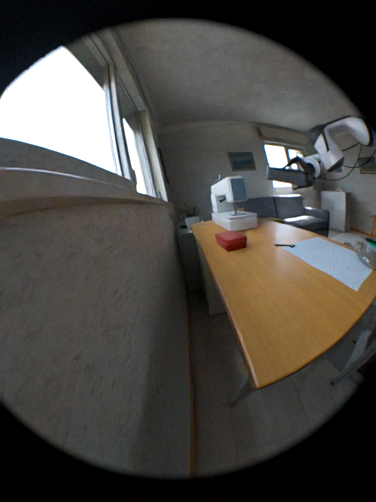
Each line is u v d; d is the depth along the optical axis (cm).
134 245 26.8
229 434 17.1
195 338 86.0
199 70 55.7
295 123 122.0
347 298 9.7
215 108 132.8
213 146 197.7
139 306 22.8
